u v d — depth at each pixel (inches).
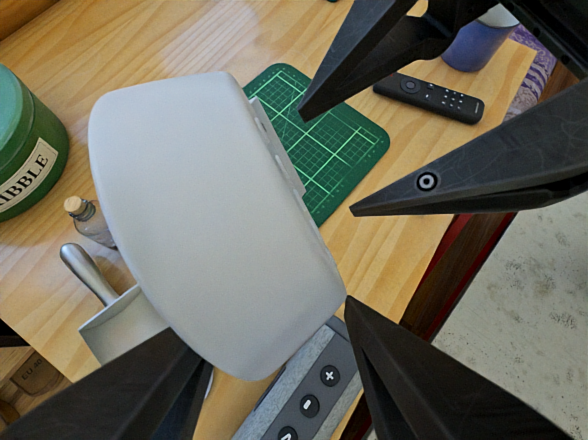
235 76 18.32
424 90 17.63
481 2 4.82
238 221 2.76
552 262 19.58
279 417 9.73
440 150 16.94
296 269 3.02
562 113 2.93
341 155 16.46
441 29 5.27
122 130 2.90
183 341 3.09
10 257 14.10
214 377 12.63
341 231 15.07
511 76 19.04
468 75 18.96
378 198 4.00
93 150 2.80
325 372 10.16
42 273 13.89
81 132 16.59
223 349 2.95
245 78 18.29
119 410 2.18
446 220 15.46
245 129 2.96
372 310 3.79
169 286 2.63
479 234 40.49
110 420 2.09
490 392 2.34
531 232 20.26
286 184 3.01
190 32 19.48
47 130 14.59
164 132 2.88
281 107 17.46
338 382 10.14
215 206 2.72
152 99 3.17
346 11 20.63
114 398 2.29
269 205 2.85
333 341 10.58
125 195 2.64
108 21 19.58
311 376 10.18
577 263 19.61
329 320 11.02
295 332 3.41
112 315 12.92
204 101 3.11
